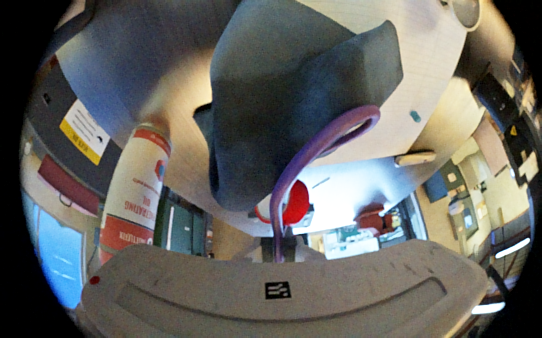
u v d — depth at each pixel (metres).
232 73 0.095
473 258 1.439
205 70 0.117
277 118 0.098
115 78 0.090
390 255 0.067
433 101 0.151
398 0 0.062
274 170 0.086
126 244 0.089
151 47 0.084
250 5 0.070
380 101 0.116
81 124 0.438
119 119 0.133
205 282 0.054
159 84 0.116
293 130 0.092
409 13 0.069
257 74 0.102
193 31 0.086
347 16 0.085
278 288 0.055
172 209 1.424
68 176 0.343
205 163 0.234
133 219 0.106
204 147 0.203
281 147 0.087
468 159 2.400
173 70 0.109
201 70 0.116
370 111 0.073
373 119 0.092
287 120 0.097
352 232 5.656
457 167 2.791
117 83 0.096
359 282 0.054
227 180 0.085
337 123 0.068
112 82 0.092
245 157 0.085
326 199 0.421
